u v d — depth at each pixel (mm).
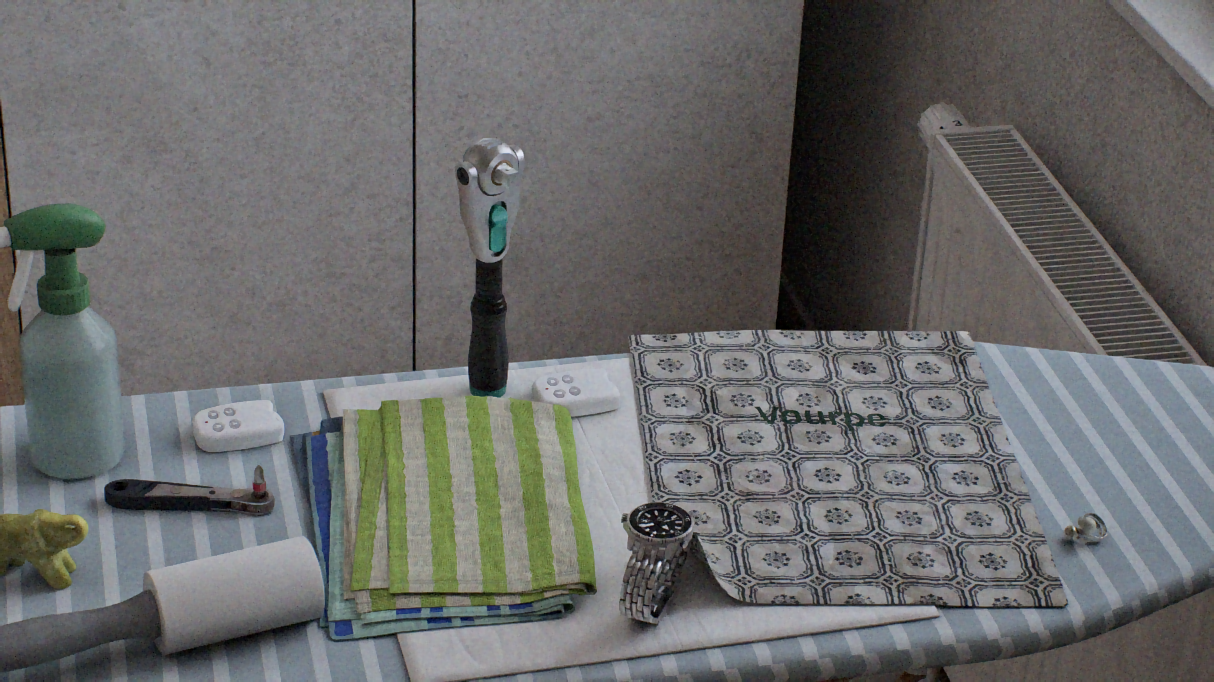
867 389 1810
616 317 3063
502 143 1688
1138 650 2212
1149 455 1752
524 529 1619
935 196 2625
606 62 2879
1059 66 2588
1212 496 1711
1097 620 1596
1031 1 2647
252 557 1522
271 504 1649
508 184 1680
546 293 3022
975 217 2510
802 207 3526
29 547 1559
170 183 2835
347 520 1629
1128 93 2427
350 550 1603
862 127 3235
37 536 1555
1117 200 2473
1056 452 1750
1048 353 1866
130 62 2749
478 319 1744
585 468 1708
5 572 1580
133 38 2736
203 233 2877
